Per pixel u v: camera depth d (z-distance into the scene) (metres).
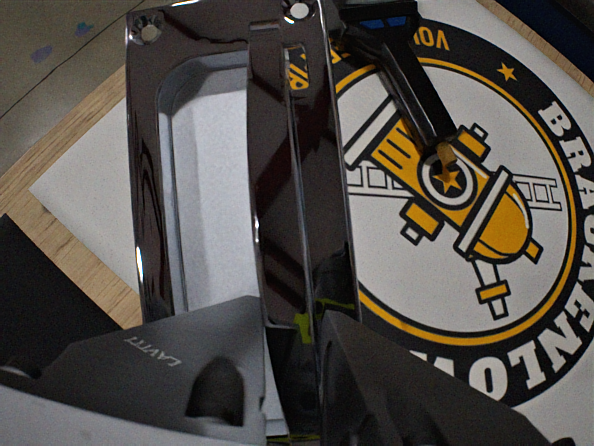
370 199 0.281
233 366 0.075
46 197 0.250
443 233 0.281
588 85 0.358
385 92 0.311
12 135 1.185
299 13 0.324
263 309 0.097
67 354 0.064
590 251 0.299
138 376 0.064
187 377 0.067
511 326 0.269
